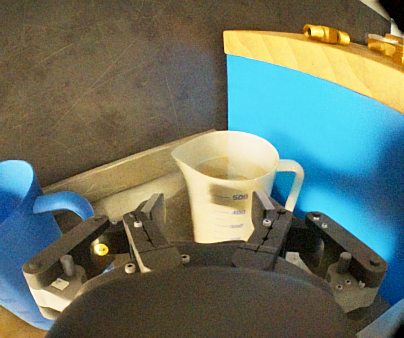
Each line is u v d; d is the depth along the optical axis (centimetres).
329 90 21.4
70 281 8.1
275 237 8.1
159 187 38.1
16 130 28.6
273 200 14.5
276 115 30.9
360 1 43.6
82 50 27.5
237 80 35.4
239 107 37.8
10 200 21.5
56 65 27.0
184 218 32.3
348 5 42.5
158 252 7.4
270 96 30.5
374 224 20.4
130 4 26.6
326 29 21.2
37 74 26.4
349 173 22.6
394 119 15.0
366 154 19.6
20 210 13.8
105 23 26.8
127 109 35.1
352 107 19.4
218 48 36.0
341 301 5.7
